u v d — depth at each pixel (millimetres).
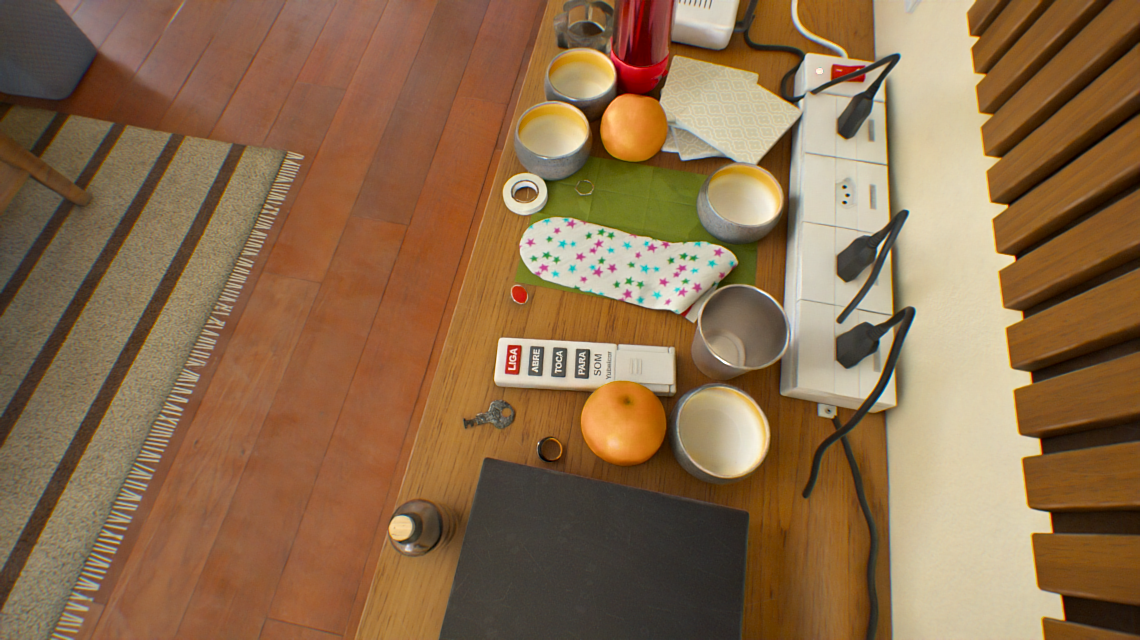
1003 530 322
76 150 1248
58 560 916
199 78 1340
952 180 438
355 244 1160
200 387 1037
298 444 997
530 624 362
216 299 1103
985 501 340
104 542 931
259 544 931
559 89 600
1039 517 299
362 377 1046
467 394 474
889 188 541
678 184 559
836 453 455
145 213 1182
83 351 1060
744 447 450
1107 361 250
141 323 1083
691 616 365
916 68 531
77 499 954
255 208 1188
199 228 1168
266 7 1437
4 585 901
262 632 881
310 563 920
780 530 432
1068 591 247
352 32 1402
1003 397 341
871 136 540
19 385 1033
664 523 387
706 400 464
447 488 444
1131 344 251
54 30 1256
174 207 1188
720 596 369
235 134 1273
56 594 896
